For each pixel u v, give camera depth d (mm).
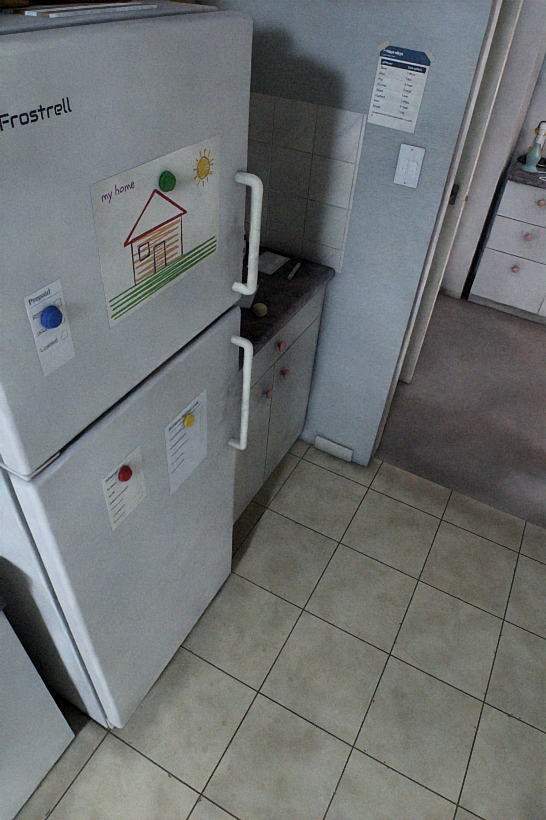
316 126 1689
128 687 1399
